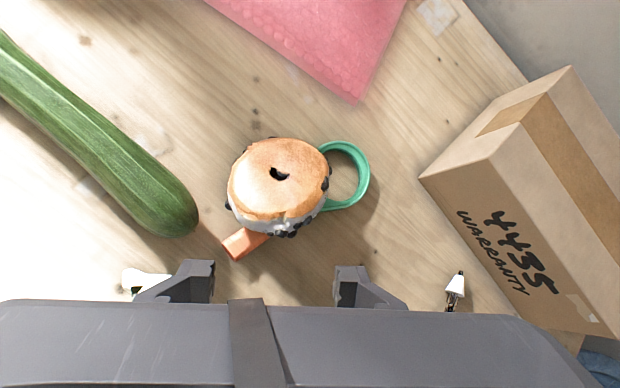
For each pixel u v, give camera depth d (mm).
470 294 410
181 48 329
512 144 334
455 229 414
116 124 302
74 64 296
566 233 345
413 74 420
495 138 346
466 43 457
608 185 376
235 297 318
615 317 354
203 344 126
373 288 180
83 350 119
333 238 359
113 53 308
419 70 424
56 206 279
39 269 270
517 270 386
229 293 317
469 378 123
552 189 346
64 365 114
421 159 409
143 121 309
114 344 123
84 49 300
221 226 321
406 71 417
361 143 384
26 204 273
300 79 368
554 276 356
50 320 130
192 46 333
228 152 332
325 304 347
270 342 120
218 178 326
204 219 317
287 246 340
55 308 135
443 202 398
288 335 133
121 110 304
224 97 337
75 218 283
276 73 359
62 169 284
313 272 347
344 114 381
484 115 430
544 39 457
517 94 413
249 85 347
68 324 129
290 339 131
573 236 348
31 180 276
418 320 147
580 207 356
